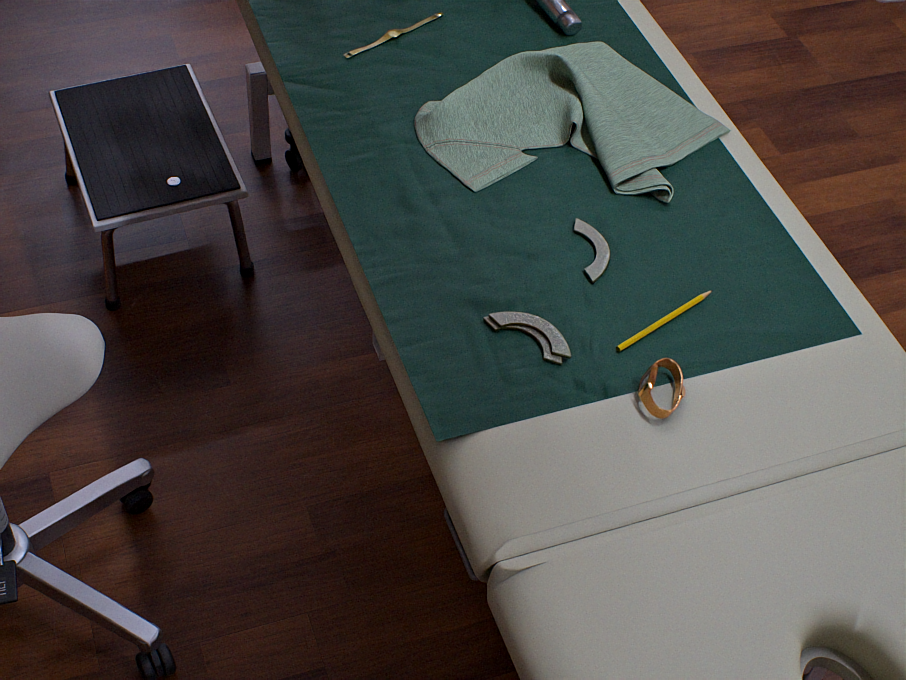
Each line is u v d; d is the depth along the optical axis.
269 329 2.409
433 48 1.915
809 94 2.984
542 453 1.438
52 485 2.152
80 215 2.577
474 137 1.777
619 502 1.401
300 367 2.353
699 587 1.337
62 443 2.210
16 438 1.597
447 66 1.888
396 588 2.065
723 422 1.483
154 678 1.907
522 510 1.387
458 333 1.547
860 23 3.189
